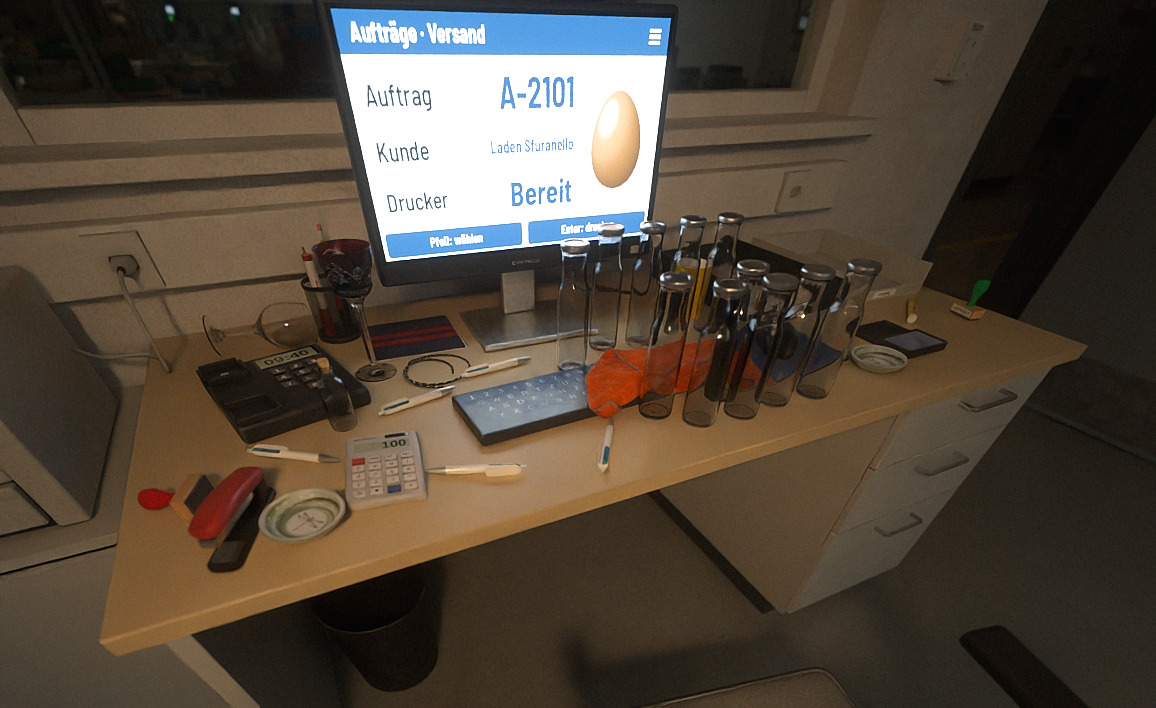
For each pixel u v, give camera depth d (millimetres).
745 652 1361
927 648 1377
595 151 838
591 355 919
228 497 539
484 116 751
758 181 1208
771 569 1353
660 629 1410
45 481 651
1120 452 2049
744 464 1318
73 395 777
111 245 795
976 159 1505
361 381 841
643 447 715
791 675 794
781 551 1297
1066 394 2149
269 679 779
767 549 1342
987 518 1755
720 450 712
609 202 901
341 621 1220
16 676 761
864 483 1020
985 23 1210
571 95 773
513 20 691
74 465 712
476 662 1330
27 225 778
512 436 721
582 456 698
